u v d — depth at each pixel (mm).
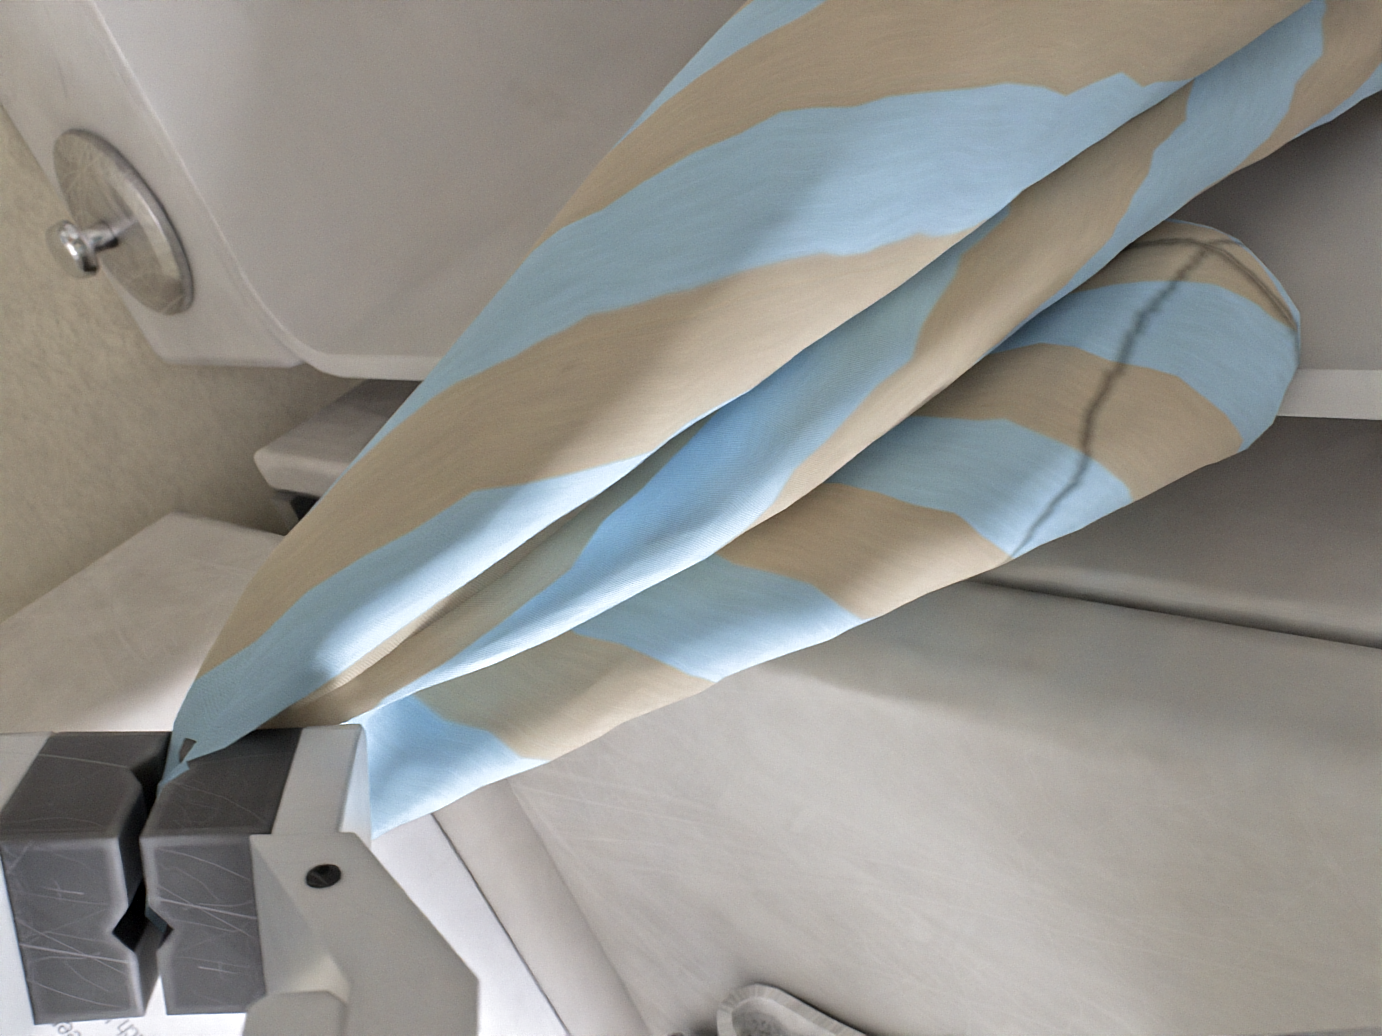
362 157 388
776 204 118
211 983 91
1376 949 160
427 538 104
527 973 372
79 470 453
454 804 344
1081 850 189
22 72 383
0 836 84
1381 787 147
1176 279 162
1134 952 196
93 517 459
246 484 502
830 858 246
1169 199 164
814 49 126
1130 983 202
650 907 333
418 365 327
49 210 436
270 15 361
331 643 100
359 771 99
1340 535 186
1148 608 193
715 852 282
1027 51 131
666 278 115
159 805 89
